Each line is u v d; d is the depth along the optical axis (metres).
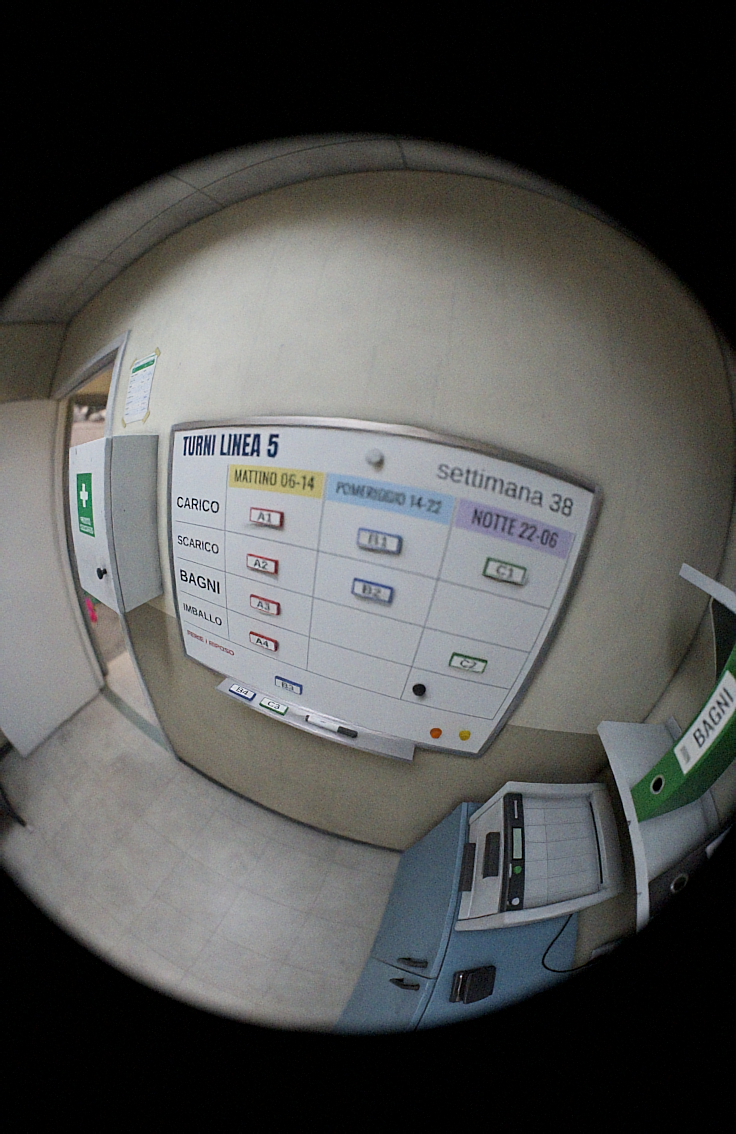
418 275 0.297
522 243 0.180
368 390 0.419
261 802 1.122
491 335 0.317
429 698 0.580
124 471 0.504
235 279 0.364
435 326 0.340
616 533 0.363
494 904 0.243
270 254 0.321
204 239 0.296
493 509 0.420
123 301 0.422
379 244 0.275
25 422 0.562
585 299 0.200
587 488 0.348
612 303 0.171
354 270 0.319
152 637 0.855
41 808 0.481
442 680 0.556
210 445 0.523
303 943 0.473
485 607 0.479
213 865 0.770
